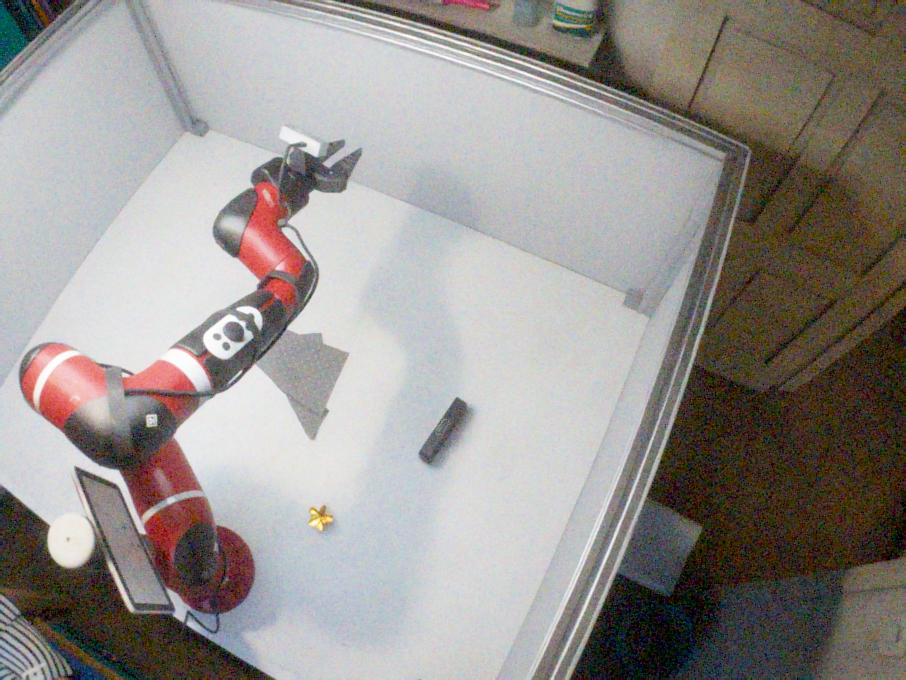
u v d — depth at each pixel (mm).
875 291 1598
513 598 1315
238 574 1294
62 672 1291
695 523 2130
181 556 998
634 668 1856
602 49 1569
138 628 2008
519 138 1293
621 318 1592
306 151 1021
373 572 1333
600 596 727
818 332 1902
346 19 1132
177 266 1633
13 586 2029
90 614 2014
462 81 1215
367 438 1456
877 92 1075
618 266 1532
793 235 1594
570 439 1463
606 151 1208
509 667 1151
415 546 1359
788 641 1360
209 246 1659
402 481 1417
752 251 1727
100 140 1503
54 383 691
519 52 1710
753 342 2144
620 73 1614
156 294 1597
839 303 1727
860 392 2433
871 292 1611
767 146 1376
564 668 691
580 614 722
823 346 2053
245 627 1271
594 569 749
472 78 1196
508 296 1610
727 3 1087
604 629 2063
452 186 1560
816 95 1176
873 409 2402
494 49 1098
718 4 1100
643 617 2074
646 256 1444
